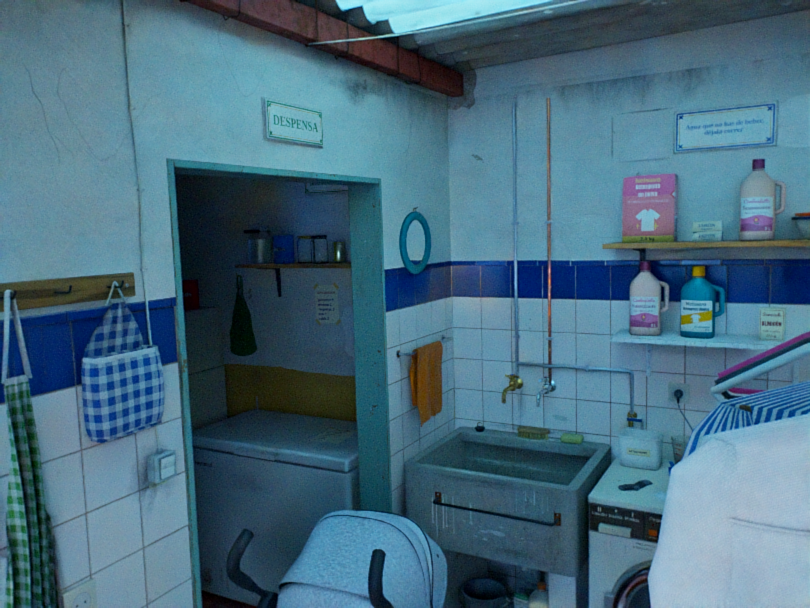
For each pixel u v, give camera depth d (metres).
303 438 3.366
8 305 1.416
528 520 2.617
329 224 3.714
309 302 3.836
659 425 3.007
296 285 3.866
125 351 1.707
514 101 3.155
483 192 3.274
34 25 1.512
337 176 2.514
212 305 4.186
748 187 2.607
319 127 2.398
